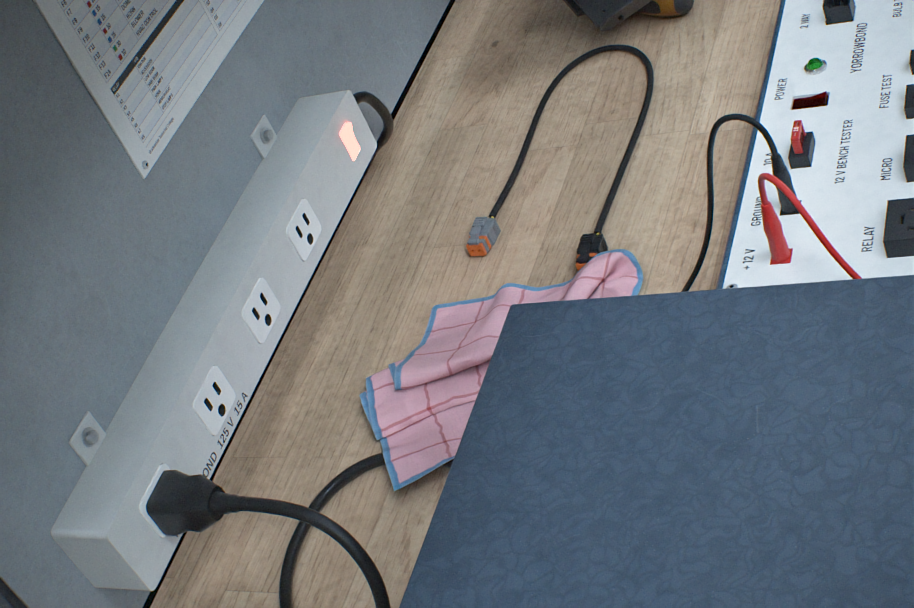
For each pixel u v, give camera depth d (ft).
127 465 2.546
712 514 2.085
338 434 3.119
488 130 3.796
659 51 3.774
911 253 2.567
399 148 3.896
